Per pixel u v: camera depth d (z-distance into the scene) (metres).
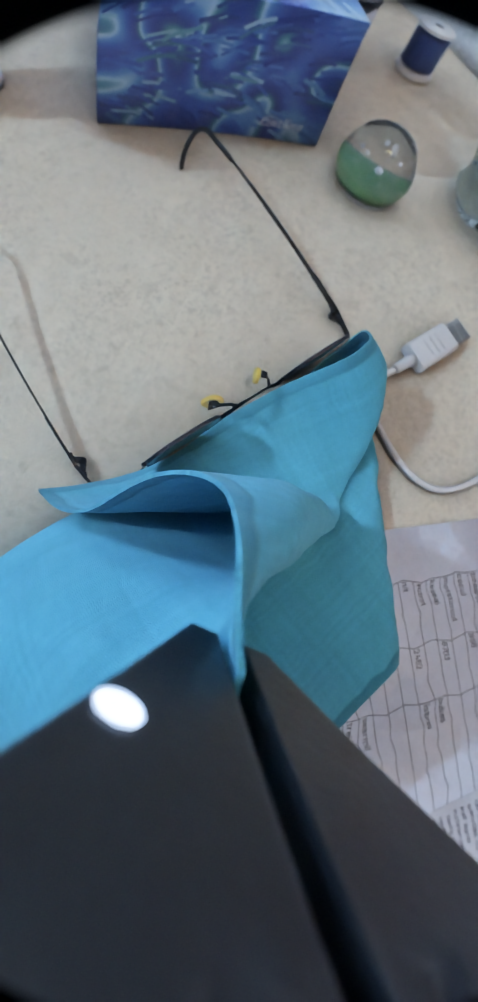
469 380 0.235
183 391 0.196
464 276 0.250
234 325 0.207
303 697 0.059
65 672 0.086
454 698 0.200
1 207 0.191
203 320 0.204
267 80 0.200
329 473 0.194
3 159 0.195
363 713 0.188
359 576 0.190
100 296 0.194
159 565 0.112
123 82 0.191
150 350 0.195
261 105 0.213
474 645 0.207
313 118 0.224
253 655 0.062
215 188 0.220
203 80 0.196
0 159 0.195
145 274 0.202
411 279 0.239
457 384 0.233
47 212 0.196
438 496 0.217
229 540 0.151
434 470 0.219
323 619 0.187
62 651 0.090
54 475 0.176
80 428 0.182
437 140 0.270
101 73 0.184
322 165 0.240
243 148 0.229
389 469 0.213
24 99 0.204
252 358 0.207
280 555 0.072
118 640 0.085
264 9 0.163
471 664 0.205
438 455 0.222
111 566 0.114
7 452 0.174
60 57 0.215
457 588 0.210
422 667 0.199
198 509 0.146
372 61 0.274
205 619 0.077
